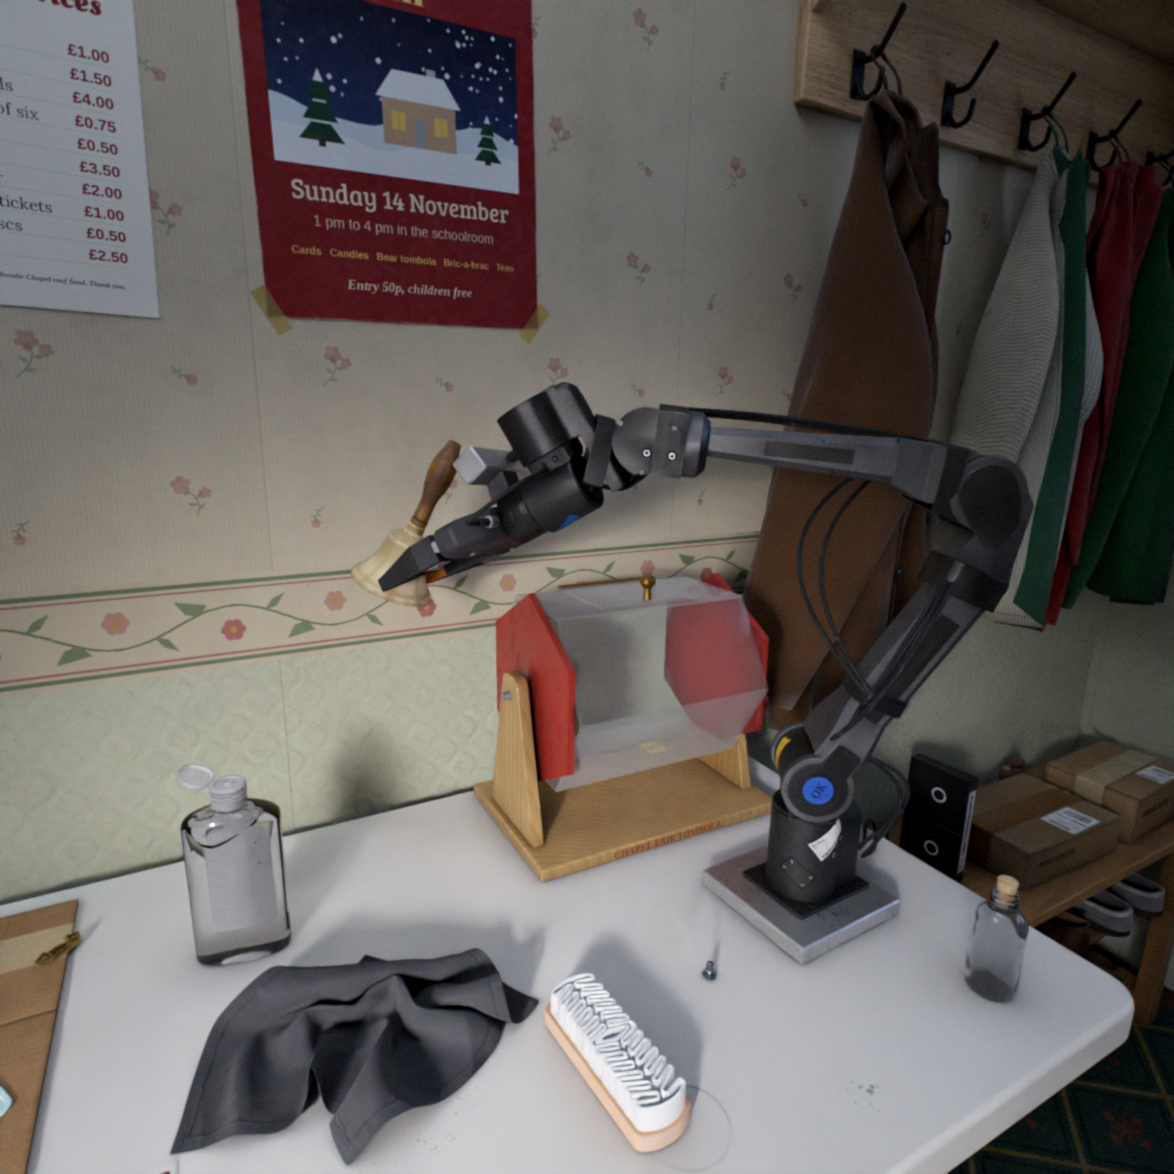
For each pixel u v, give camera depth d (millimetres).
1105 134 1284
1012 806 1320
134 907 701
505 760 825
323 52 714
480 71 787
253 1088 509
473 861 781
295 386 767
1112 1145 1267
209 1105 503
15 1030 557
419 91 762
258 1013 553
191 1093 512
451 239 809
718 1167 470
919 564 1072
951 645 629
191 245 697
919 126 966
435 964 594
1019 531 588
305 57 708
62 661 720
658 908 712
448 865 773
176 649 766
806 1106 512
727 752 927
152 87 658
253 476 766
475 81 786
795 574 1020
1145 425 1336
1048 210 1130
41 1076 520
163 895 718
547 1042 560
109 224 664
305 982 562
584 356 918
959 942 674
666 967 637
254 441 759
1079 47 1204
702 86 916
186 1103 505
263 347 745
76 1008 584
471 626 923
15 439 665
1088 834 1254
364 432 810
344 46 722
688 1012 590
